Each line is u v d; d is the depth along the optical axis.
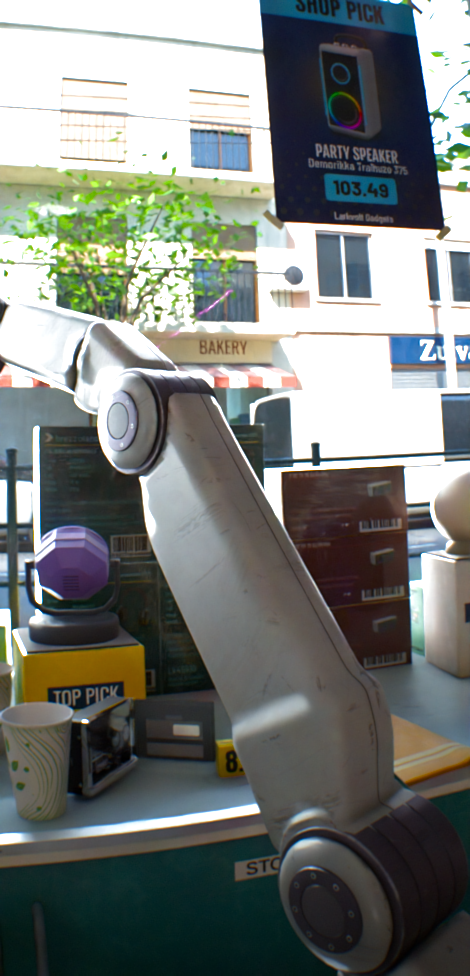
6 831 0.667
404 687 1.122
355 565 1.265
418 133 1.723
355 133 1.672
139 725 0.853
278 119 1.623
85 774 0.749
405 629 1.266
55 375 0.555
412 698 1.064
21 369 0.602
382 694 0.371
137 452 0.463
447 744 0.852
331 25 1.715
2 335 0.633
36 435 1.206
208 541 0.419
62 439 1.177
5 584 3.676
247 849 0.714
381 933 0.289
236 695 0.390
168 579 0.441
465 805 0.789
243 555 0.402
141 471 0.469
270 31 1.663
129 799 0.752
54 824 0.688
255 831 0.709
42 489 1.153
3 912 0.635
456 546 1.227
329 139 1.650
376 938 0.290
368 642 1.245
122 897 0.670
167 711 0.851
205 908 0.689
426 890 0.305
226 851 0.708
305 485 1.269
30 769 0.699
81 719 0.770
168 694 1.147
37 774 0.699
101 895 0.665
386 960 0.290
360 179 1.652
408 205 1.675
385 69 1.733
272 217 1.572
